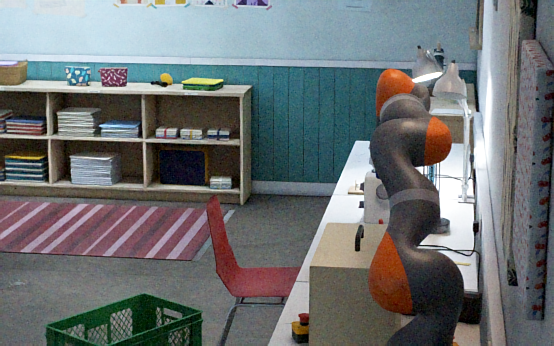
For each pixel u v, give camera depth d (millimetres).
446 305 2980
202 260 6959
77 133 8341
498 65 4379
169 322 5506
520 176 2253
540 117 1954
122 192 8390
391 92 3559
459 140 6896
